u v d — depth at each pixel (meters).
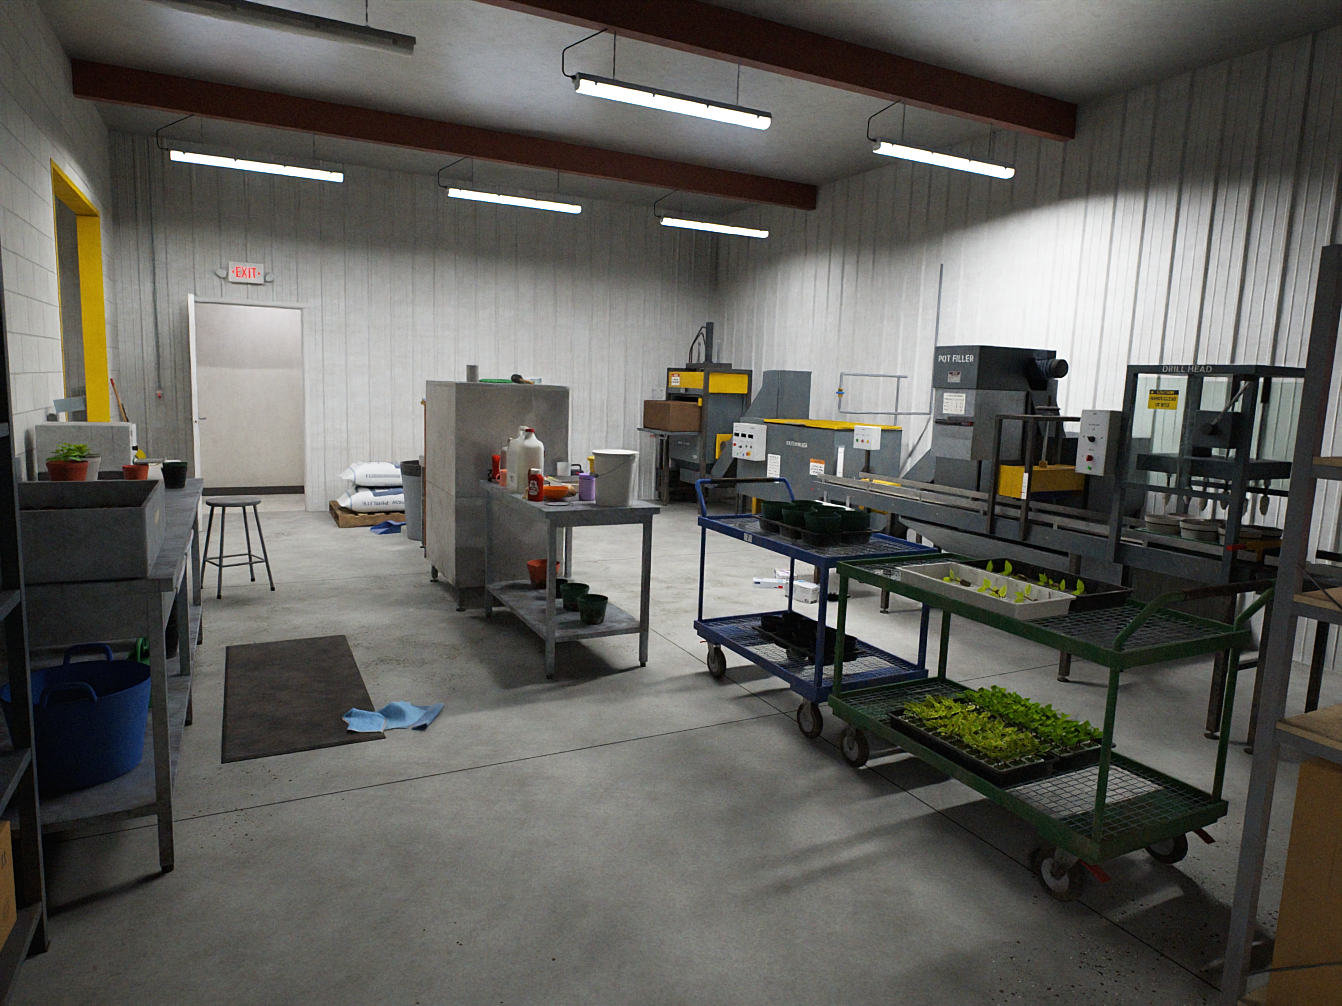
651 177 7.952
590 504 4.303
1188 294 5.441
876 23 4.851
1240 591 2.311
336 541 7.379
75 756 2.486
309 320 8.656
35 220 4.756
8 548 1.990
